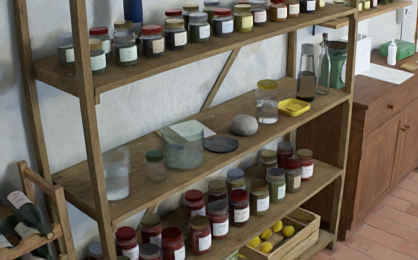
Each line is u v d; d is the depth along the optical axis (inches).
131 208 63.41
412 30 155.98
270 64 102.93
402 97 116.46
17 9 59.39
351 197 111.66
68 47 60.42
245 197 86.07
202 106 91.28
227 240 84.42
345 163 104.92
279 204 93.95
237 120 81.20
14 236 66.64
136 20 68.10
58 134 70.76
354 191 110.57
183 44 66.16
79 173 71.67
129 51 59.66
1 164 64.94
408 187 137.23
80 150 74.36
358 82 113.32
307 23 79.99
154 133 83.38
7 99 63.22
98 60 57.17
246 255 100.05
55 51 66.76
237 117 81.97
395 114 116.18
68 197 67.65
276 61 104.17
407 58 130.43
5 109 63.38
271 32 73.82
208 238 80.06
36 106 64.82
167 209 92.20
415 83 121.18
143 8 75.77
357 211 114.40
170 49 66.06
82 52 51.62
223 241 84.19
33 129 66.23
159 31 62.36
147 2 75.98
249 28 74.05
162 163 74.07
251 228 87.35
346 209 113.67
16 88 63.81
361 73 118.56
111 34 72.87
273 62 103.50
